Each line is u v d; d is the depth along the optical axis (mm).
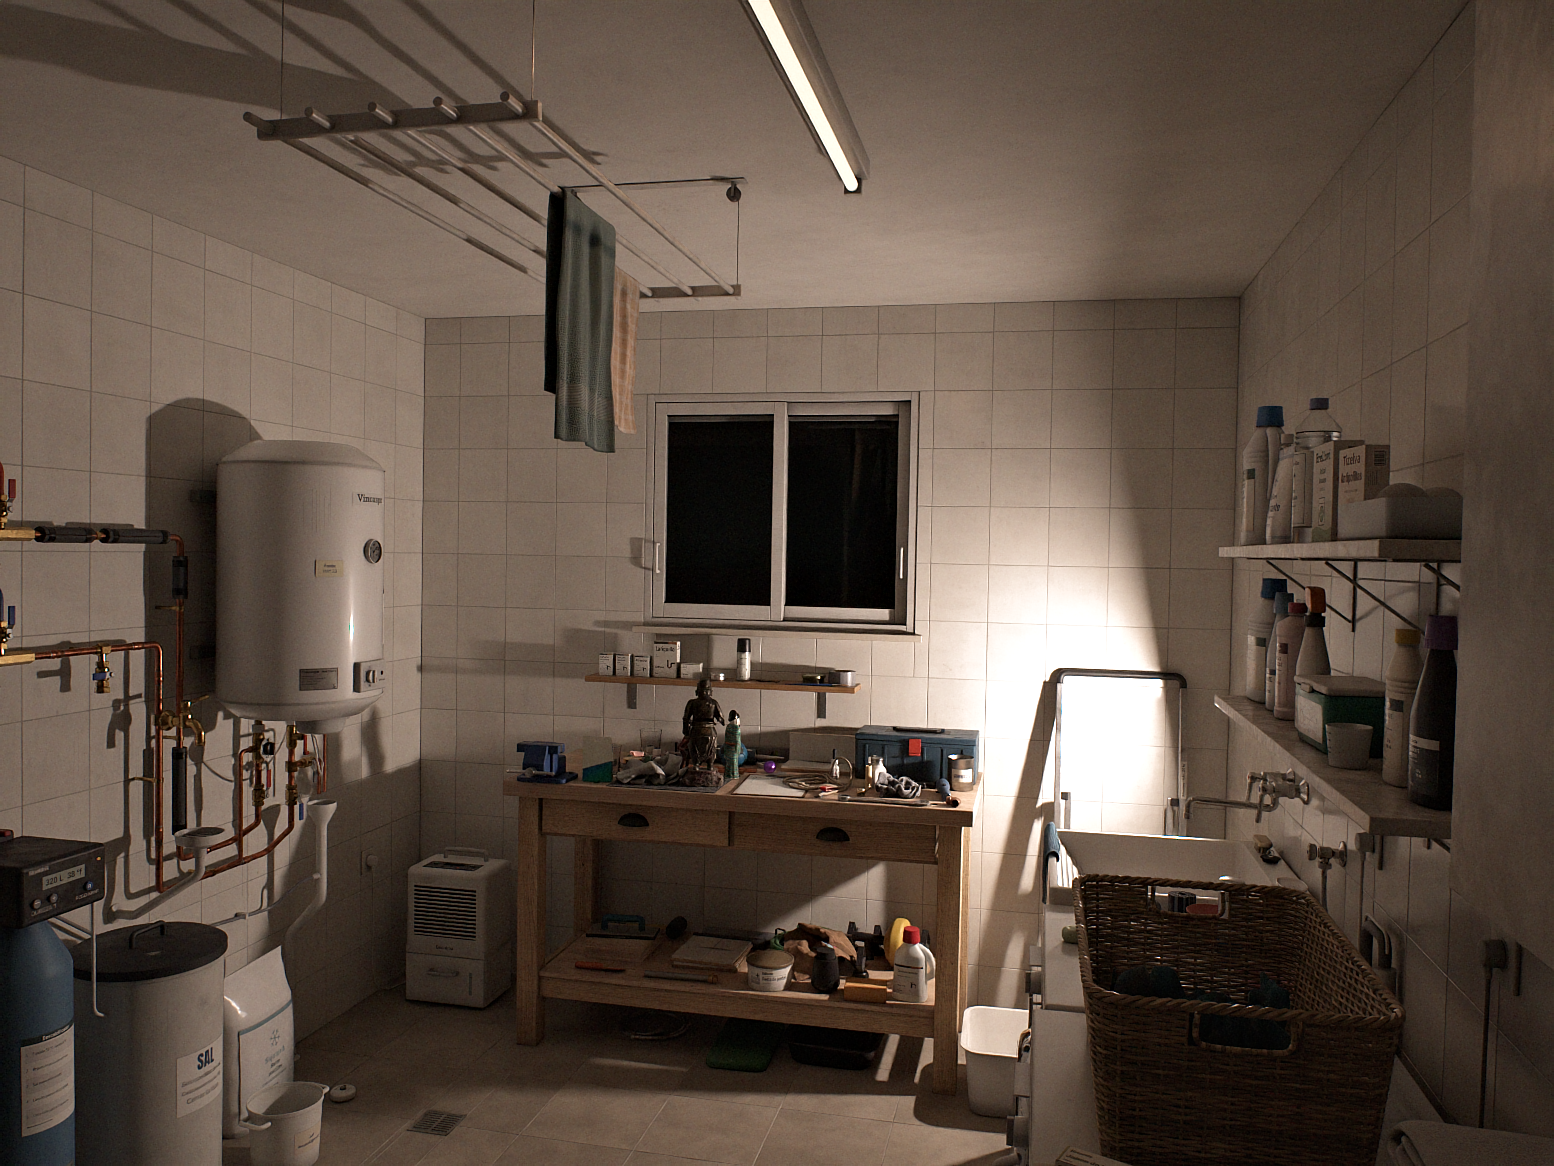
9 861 2271
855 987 3543
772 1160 3067
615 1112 3313
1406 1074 1744
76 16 1885
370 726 4102
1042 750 3940
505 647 4357
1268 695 2228
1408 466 2003
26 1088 2295
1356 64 1985
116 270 2917
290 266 3605
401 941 4335
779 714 4135
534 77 2115
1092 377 3879
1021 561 3942
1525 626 695
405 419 4280
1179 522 3829
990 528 3962
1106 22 1852
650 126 2354
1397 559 1389
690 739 3650
